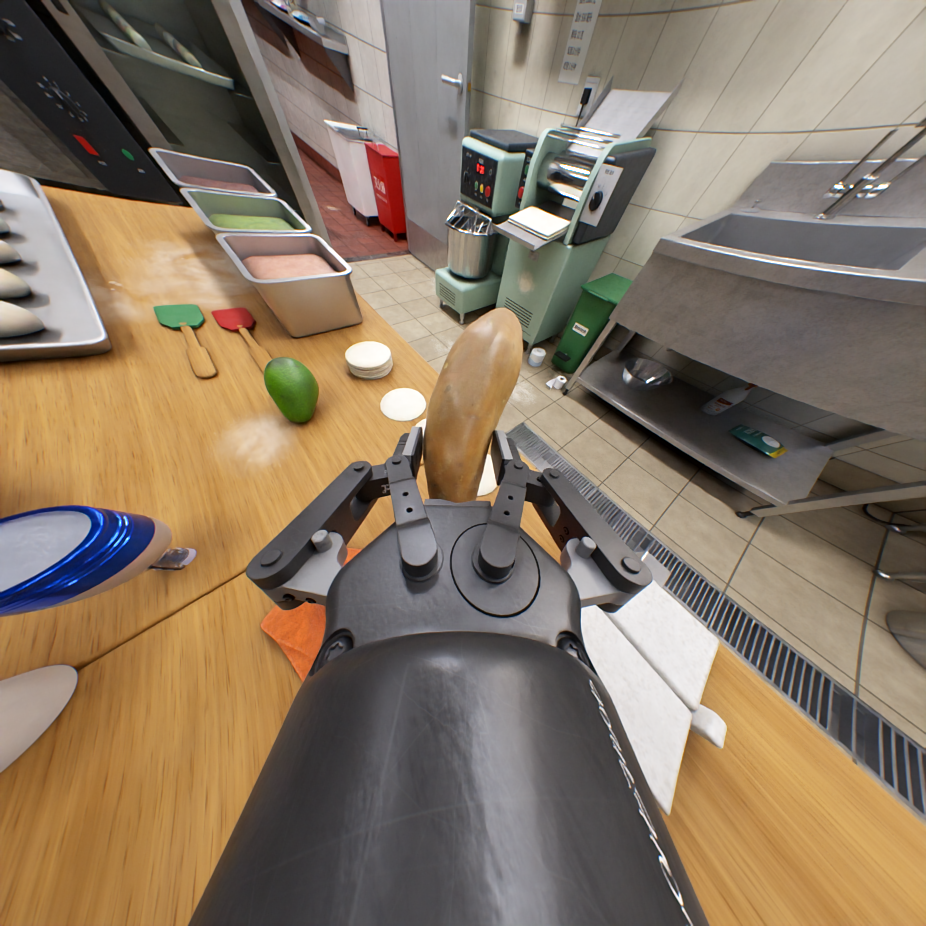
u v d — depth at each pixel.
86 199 0.652
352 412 0.390
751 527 1.249
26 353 0.374
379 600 0.067
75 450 0.317
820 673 0.971
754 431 1.313
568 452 1.406
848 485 1.410
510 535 0.078
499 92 1.775
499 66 1.732
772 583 1.112
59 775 0.198
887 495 0.960
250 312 0.513
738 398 1.326
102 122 1.206
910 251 0.982
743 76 1.157
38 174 1.232
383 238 3.026
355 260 2.599
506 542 0.075
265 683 0.216
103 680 0.218
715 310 0.974
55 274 0.488
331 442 0.354
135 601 0.242
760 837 0.211
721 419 1.419
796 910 0.201
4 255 0.474
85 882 0.182
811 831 0.217
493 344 0.144
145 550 0.208
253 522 0.283
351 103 2.989
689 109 1.253
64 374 0.376
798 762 0.233
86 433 0.330
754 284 0.896
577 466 1.355
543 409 1.596
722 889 0.198
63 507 0.194
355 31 2.552
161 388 0.379
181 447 0.329
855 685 0.968
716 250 0.912
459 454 0.142
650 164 1.373
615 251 1.596
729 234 1.193
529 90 1.648
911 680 1.003
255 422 0.361
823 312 0.844
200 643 0.228
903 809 0.232
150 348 0.422
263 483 0.310
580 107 1.491
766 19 1.110
